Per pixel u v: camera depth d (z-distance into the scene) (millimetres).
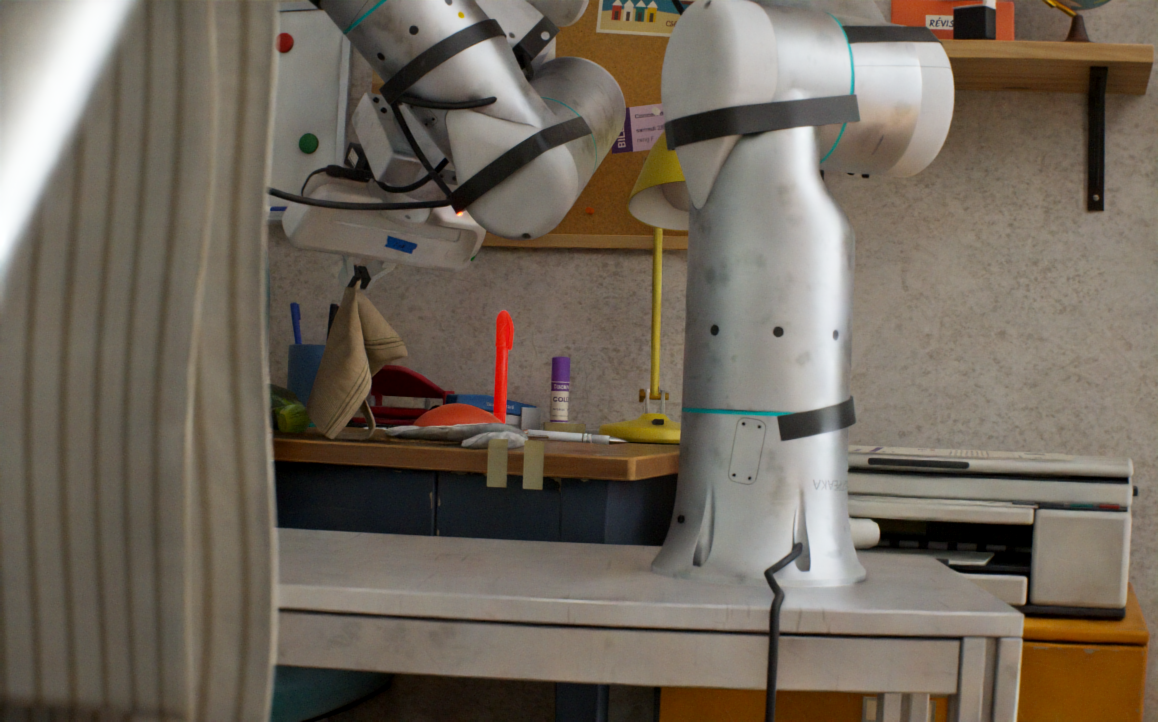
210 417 498
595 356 2172
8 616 481
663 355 2150
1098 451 2011
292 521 1739
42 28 174
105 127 481
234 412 497
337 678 1822
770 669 1074
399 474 1711
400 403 2237
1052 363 2028
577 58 1620
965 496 1702
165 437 468
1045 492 1678
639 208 1853
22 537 481
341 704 1824
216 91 501
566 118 1512
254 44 500
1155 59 2001
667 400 2147
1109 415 2009
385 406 2191
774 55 1248
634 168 2151
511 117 1468
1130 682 1539
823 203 1264
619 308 2166
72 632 481
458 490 1697
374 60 1472
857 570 1275
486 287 2211
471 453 1662
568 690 1660
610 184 2159
